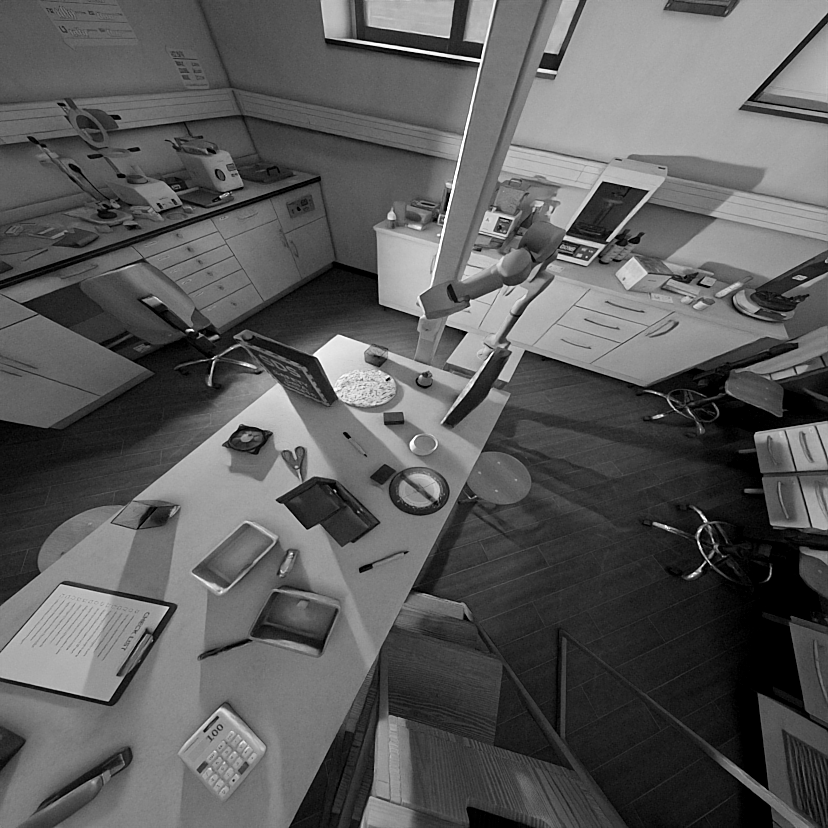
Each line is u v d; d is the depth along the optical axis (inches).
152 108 54.61
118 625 21.22
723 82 39.35
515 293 65.87
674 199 51.30
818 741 34.87
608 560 53.84
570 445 68.47
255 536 25.50
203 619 21.95
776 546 39.95
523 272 19.65
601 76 42.90
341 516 23.26
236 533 24.55
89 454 57.59
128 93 52.18
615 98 44.31
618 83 42.89
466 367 41.87
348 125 60.69
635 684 43.62
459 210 18.74
